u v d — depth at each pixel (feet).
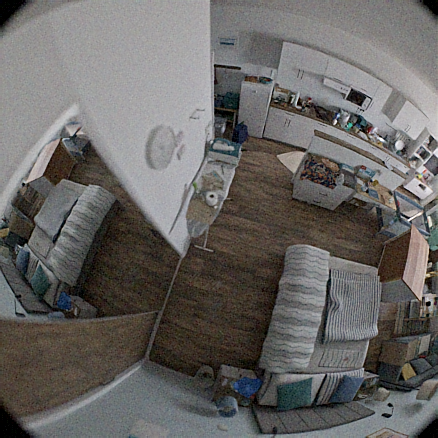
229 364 5.927
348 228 8.853
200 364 5.899
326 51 5.980
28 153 0.943
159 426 1.991
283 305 5.695
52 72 0.764
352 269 6.196
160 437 1.580
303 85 8.606
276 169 10.505
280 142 11.600
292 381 4.040
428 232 6.213
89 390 2.003
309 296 5.492
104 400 2.106
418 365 2.924
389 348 4.922
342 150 6.808
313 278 5.816
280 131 10.563
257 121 10.382
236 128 10.121
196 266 7.877
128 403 2.479
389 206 6.719
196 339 6.426
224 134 11.844
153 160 3.203
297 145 11.075
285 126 10.087
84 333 2.266
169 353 6.052
